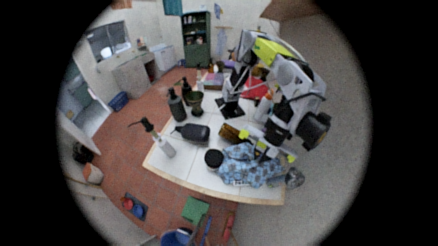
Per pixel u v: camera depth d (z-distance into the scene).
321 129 0.093
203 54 2.450
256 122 0.491
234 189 0.299
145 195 0.787
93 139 1.148
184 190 0.882
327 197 0.102
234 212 0.744
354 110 0.081
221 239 0.560
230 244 0.466
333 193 0.090
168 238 0.459
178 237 0.546
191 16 1.752
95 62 0.862
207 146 0.406
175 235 0.556
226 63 0.860
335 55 0.110
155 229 0.562
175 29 2.122
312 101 0.125
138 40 1.577
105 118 1.529
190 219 0.688
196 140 0.369
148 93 2.028
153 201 0.762
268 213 0.310
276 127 0.180
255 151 0.248
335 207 0.066
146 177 0.923
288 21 0.328
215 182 0.316
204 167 0.350
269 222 0.267
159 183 0.901
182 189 0.887
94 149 0.867
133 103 1.811
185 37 2.221
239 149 0.351
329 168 0.132
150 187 0.857
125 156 1.052
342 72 0.102
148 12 1.336
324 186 0.126
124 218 0.515
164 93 1.982
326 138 0.167
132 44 1.541
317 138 0.097
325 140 0.170
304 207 0.156
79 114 1.717
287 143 0.380
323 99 0.102
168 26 2.035
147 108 1.679
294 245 0.094
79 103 1.714
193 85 2.156
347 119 0.102
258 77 0.858
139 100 1.868
